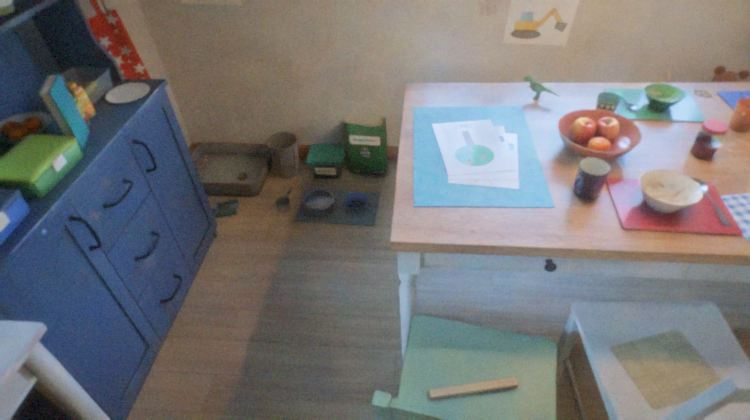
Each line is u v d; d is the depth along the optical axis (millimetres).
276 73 2484
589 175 1295
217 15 2302
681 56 2237
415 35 2279
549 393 1248
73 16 1642
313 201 2528
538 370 1297
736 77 2014
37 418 1631
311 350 1875
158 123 1797
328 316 1991
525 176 1440
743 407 1205
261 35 2350
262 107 2635
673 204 1227
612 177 1423
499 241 1249
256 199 2572
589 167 1363
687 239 1228
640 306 1436
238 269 2205
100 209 1479
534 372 1293
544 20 2178
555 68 2329
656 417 1194
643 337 1359
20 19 1401
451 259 1348
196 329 1972
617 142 1514
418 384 1280
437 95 1831
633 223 1269
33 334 1109
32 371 1145
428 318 1434
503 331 1390
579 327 1399
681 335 1357
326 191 2519
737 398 823
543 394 1247
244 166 2739
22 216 1236
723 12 2093
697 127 1595
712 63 2248
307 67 2444
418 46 2314
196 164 2765
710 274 1293
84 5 1941
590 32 2197
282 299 2066
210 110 2681
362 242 2300
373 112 2591
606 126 1480
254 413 1699
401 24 2249
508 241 1248
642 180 1316
